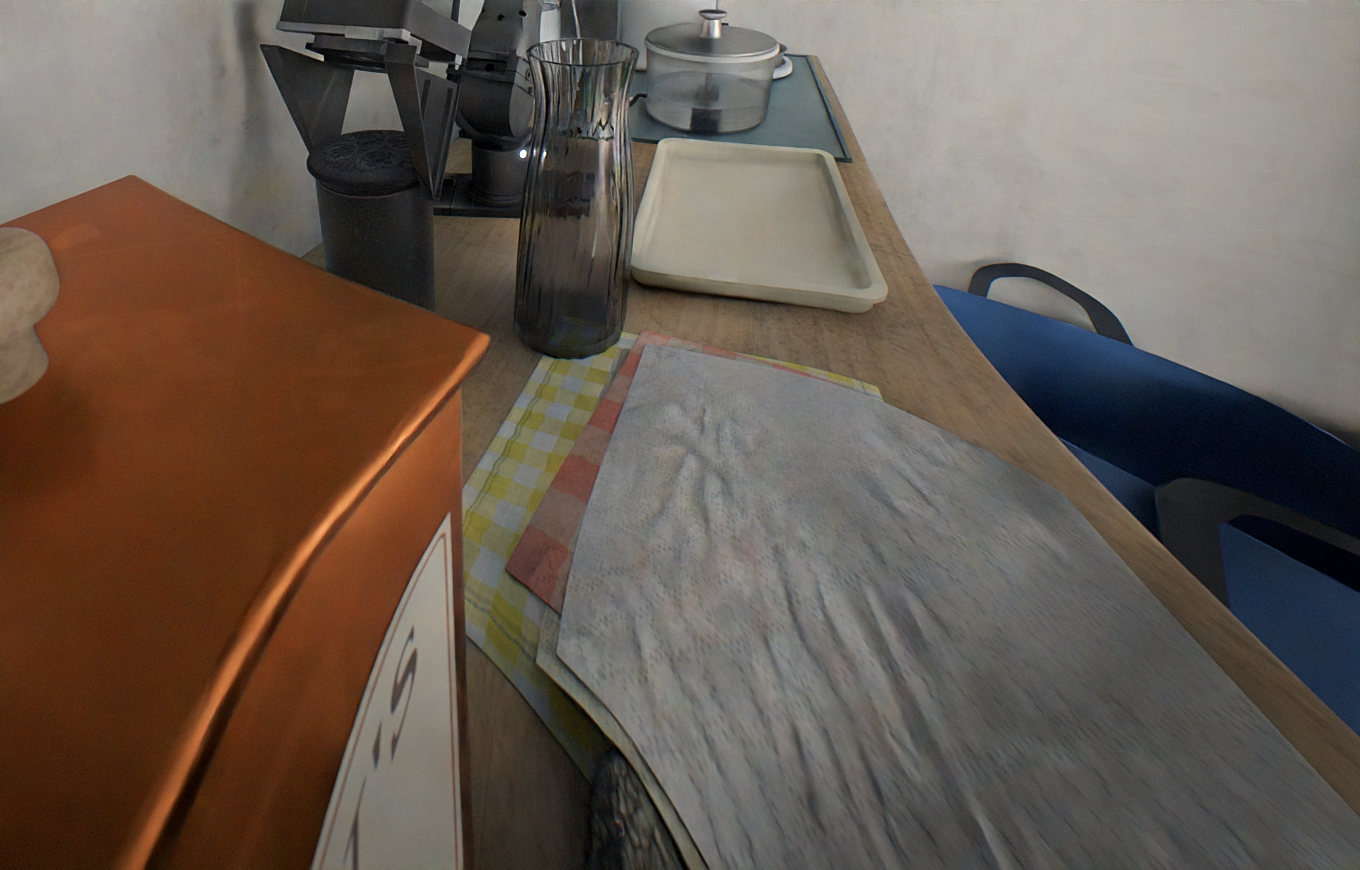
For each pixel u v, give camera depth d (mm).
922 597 197
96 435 85
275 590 64
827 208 461
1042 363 841
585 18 1244
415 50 292
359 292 135
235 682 58
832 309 333
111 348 108
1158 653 202
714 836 154
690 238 453
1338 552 760
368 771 90
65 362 102
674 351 322
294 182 471
